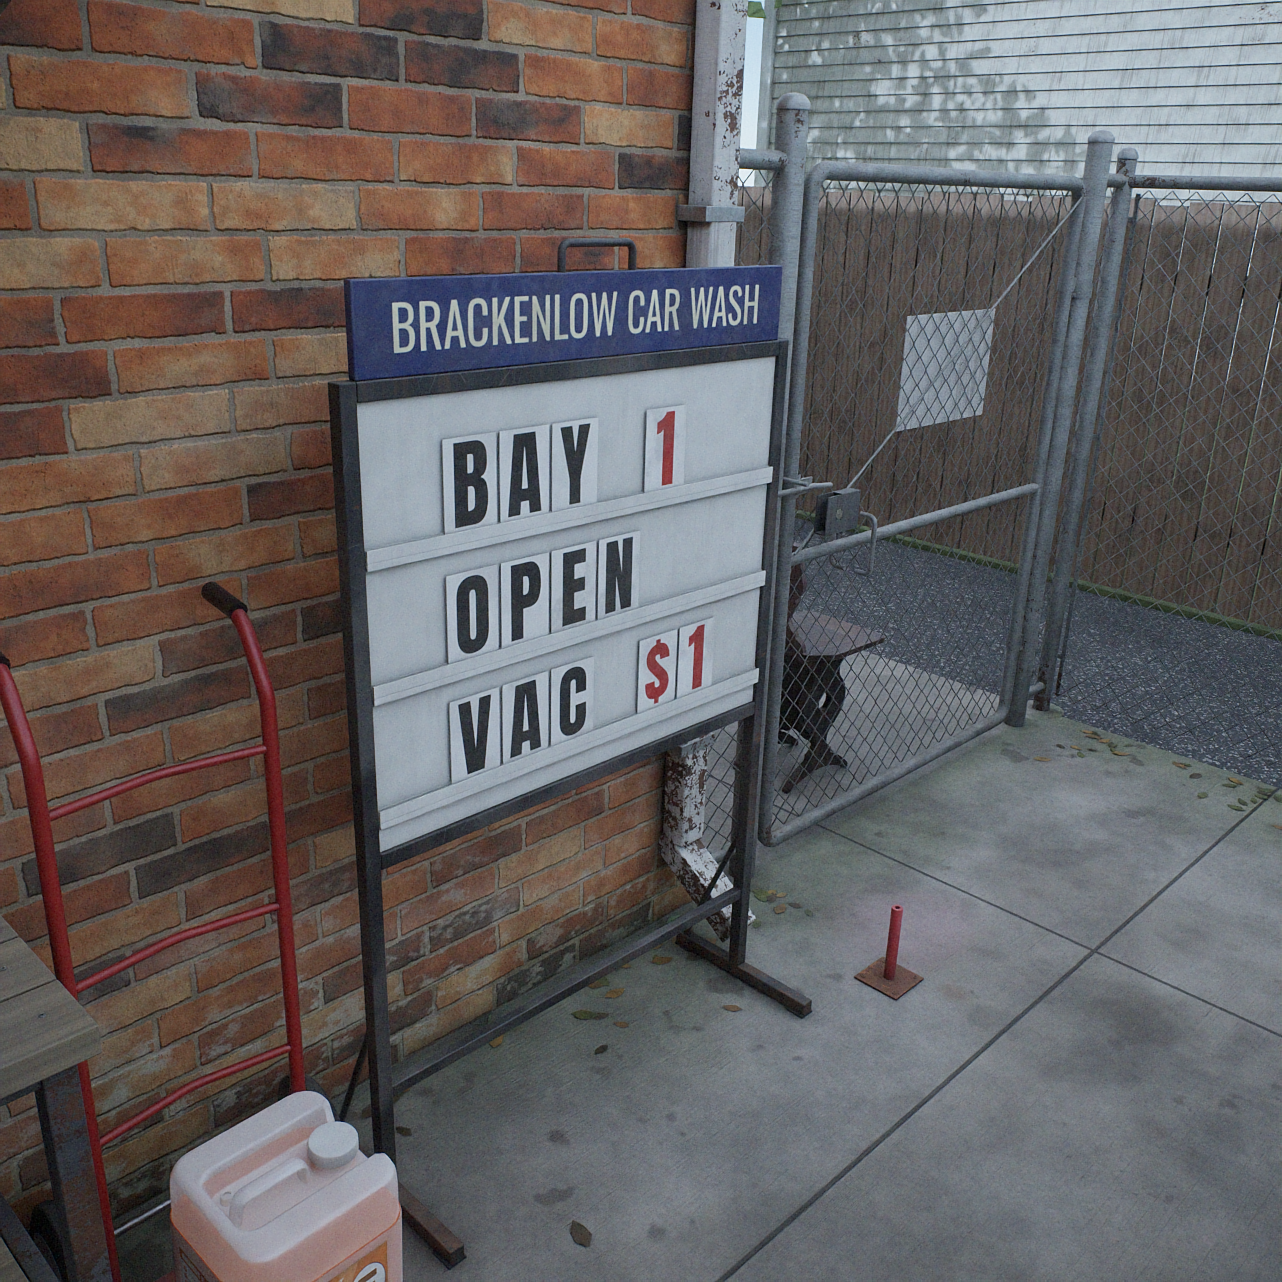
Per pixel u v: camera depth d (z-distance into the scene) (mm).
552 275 1939
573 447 2069
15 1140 2001
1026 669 4250
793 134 2656
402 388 1792
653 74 2362
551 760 2231
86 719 1895
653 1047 2666
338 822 2303
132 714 1947
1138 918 3207
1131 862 3477
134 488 1851
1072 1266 2154
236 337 1902
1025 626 4199
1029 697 4370
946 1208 2269
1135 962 3021
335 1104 2472
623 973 2912
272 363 1957
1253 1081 2624
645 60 2338
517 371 1937
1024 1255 2173
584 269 2369
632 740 2401
